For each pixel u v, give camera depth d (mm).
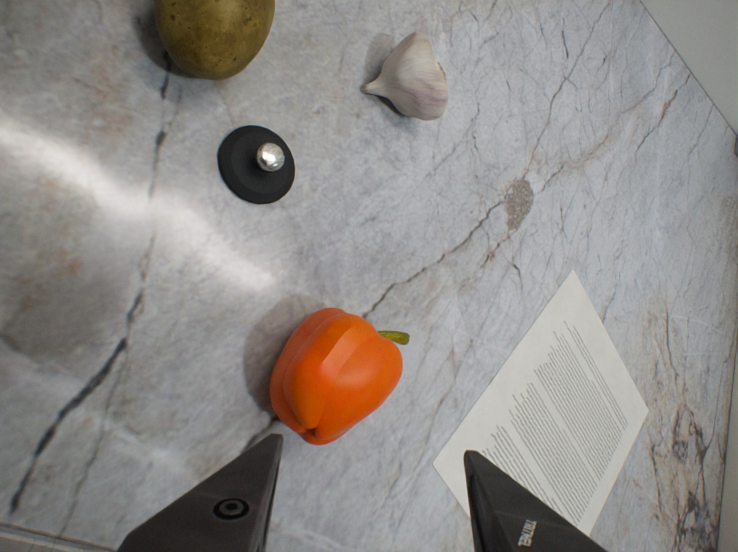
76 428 303
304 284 397
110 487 309
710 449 734
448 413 466
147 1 352
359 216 433
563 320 574
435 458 451
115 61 336
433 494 447
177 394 336
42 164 307
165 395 332
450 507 456
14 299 292
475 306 500
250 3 319
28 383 292
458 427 470
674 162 765
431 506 444
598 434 589
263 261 380
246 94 386
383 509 416
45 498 291
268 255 383
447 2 522
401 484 429
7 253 293
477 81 535
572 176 614
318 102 422
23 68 307
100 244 320
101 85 330
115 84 335
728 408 780
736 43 763
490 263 518
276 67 403
